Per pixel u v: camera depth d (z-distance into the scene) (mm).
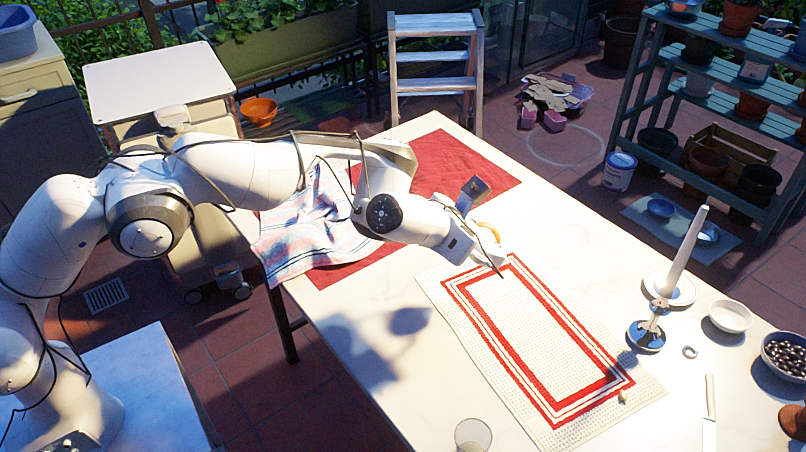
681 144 3074
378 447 1809
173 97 1762
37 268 801
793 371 1086
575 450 1010
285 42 2754
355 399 1939
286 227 1458
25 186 2232
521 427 1044
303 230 1349
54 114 2153
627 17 3743
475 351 1169
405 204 914
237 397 1951
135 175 808
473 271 1340
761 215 2392
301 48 2831
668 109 3351
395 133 1800
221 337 2143
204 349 2103
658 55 2671
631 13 4133
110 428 1095
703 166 2562
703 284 1302
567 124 3244
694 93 2837
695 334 1197
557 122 3138
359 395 1950
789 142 2548
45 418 996
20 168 2185
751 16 2152
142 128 1733
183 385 1190
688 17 2352
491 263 997
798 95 2311
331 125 3268
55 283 832
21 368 827
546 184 1591
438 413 1068
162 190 784
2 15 2086
